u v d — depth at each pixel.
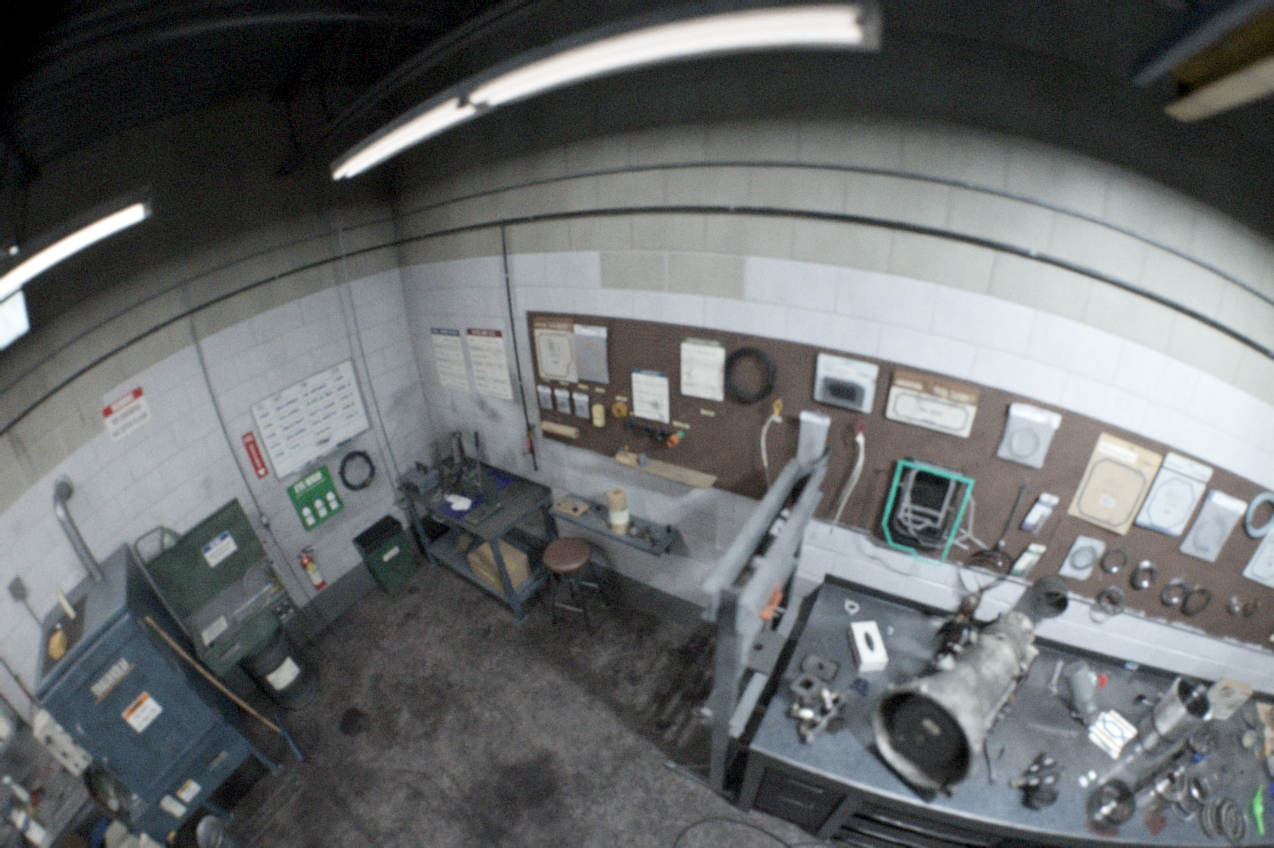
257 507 2.266
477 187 2.224
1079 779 1.364
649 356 2.276
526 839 1.940
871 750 1.659
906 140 1.304
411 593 3.423
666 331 2.160
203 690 1.440
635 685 2.898
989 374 1.607
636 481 2.806
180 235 1.221
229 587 2.029
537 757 2.389
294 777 1.841
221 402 1.875
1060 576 1.795
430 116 1.060
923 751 1.458
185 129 0.893
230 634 1.728
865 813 1.705
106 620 0.811
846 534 2.304
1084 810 1.234
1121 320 1.226
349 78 1.669
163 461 1.521
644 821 2.114
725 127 1.559
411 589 3.462
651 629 3.316
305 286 2.236
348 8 0.898
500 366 2.872
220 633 1.832
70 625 0.650
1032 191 1.183
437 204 2.386
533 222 2.196
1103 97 0.838
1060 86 0.906
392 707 2.501
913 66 1.127
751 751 1.718
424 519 3.860
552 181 2.016
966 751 1.398
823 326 1.843
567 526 3.394
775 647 2.067
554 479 3.185
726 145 1.602
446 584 3.556
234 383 1.938
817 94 1.341
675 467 2.529
